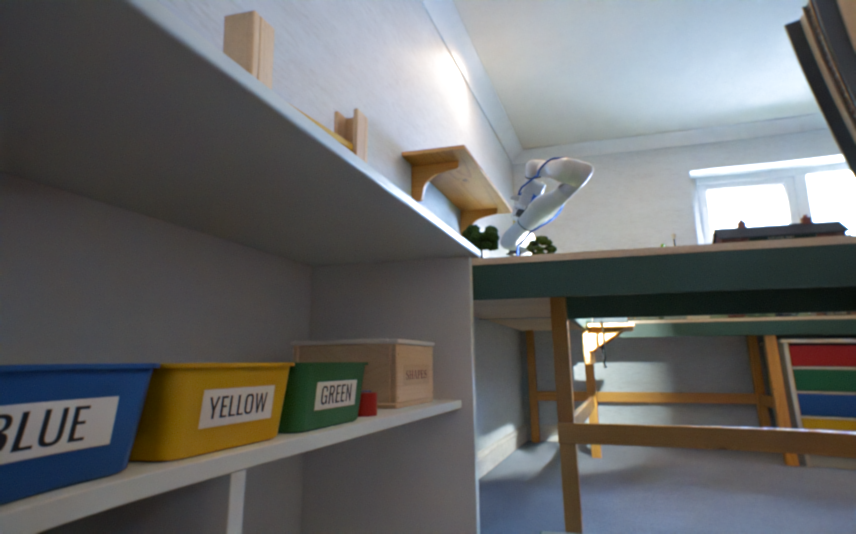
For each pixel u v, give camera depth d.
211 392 0.433
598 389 3.422
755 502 1.959
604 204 3.647
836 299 1.496
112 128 0.498
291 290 1.104
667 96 3.072
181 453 0.405
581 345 3.503
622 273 1.079
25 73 0.413
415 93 2.002
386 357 0.856
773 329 2.762
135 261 0.756
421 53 2.109
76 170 0.603
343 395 0.633
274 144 0.534
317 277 1.178
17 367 0.294
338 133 1.103
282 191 0.678
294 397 0.556
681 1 2.293
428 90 2.155
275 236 0.914
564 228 3.688
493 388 2.781
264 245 0.983
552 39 2.523
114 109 0.461
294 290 1.114
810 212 3.447
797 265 0.997
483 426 2.528
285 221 0.819
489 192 2.196
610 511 1.818
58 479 0.322
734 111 3.269
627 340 3.433
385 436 1.064
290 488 1.050
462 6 2.289
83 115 0.473
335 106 1.397
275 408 0.512
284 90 1.180
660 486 2.179
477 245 1.261
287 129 0.500
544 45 2.569
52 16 0.350
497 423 2.798
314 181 0.641
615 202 3.629
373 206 0.743
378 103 1.665
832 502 2.021
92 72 0.406
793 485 2.243
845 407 2.647
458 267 1.093
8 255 0.605
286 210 0.761
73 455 0.329
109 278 0.716
